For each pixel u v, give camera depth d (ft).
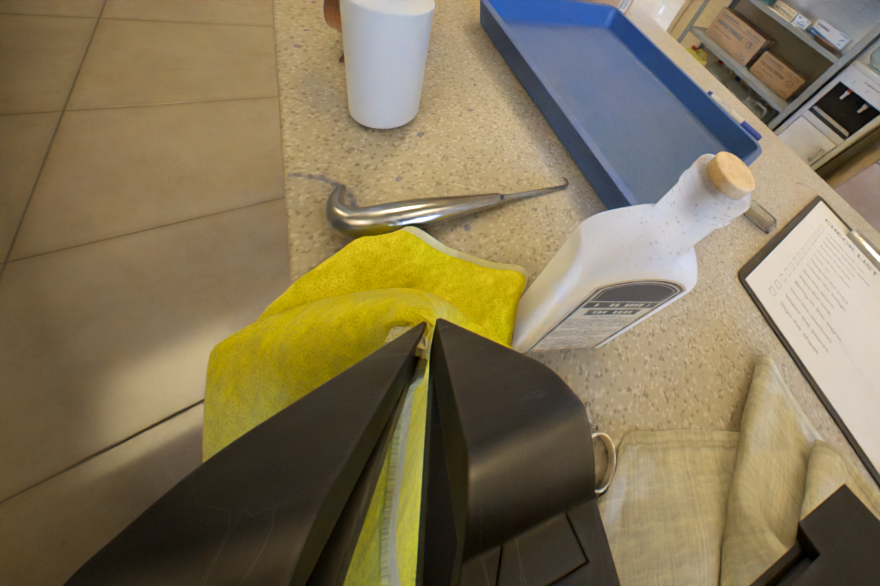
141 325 1.849
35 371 1.606
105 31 2.868
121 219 2.106
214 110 2.824
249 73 3.209
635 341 0.721
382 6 0.589
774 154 1.861
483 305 0.614
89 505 1.443
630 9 2.615
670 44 2.443
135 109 2.563
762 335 0.897
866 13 5.839
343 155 0.713
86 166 2.205
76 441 1.530
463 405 0.180
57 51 2.596
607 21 1.989
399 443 0.304
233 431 0.392
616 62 1.719
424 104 0.922
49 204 2.009
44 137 2.210
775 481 0.607
